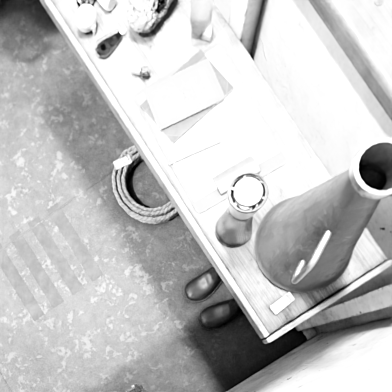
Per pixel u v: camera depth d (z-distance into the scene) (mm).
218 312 1679
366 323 1251
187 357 1753
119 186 1708
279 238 776
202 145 887
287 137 873
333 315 1276
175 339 1758
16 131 1820
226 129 881
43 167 1810
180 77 879
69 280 1802
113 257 1782
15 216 1825
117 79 909
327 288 867
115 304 1783
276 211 823
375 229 945
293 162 872
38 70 1807
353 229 641
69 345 1806
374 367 774
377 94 631
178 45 894
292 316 875
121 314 1781
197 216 894
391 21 605
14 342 1831
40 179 1811
